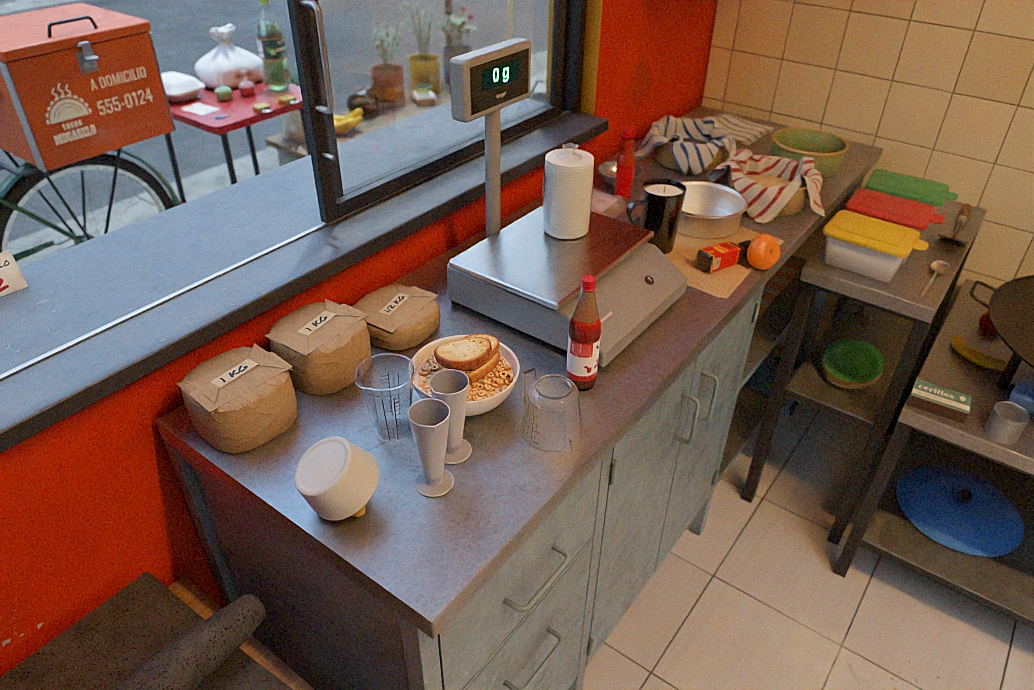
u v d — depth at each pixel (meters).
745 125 2.128
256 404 1.004
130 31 2.237
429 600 0.849
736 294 1.396
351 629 1.044
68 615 1.100
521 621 1.139
